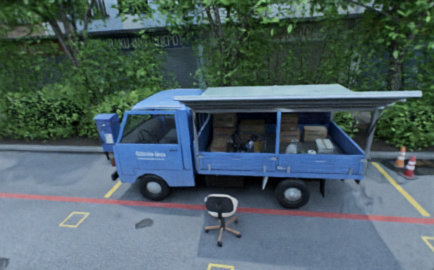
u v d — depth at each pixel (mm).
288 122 4438
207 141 4622
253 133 4295
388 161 5162
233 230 3365
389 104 2736
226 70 6597
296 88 4356
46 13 6360
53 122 7059
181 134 3651
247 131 4551
